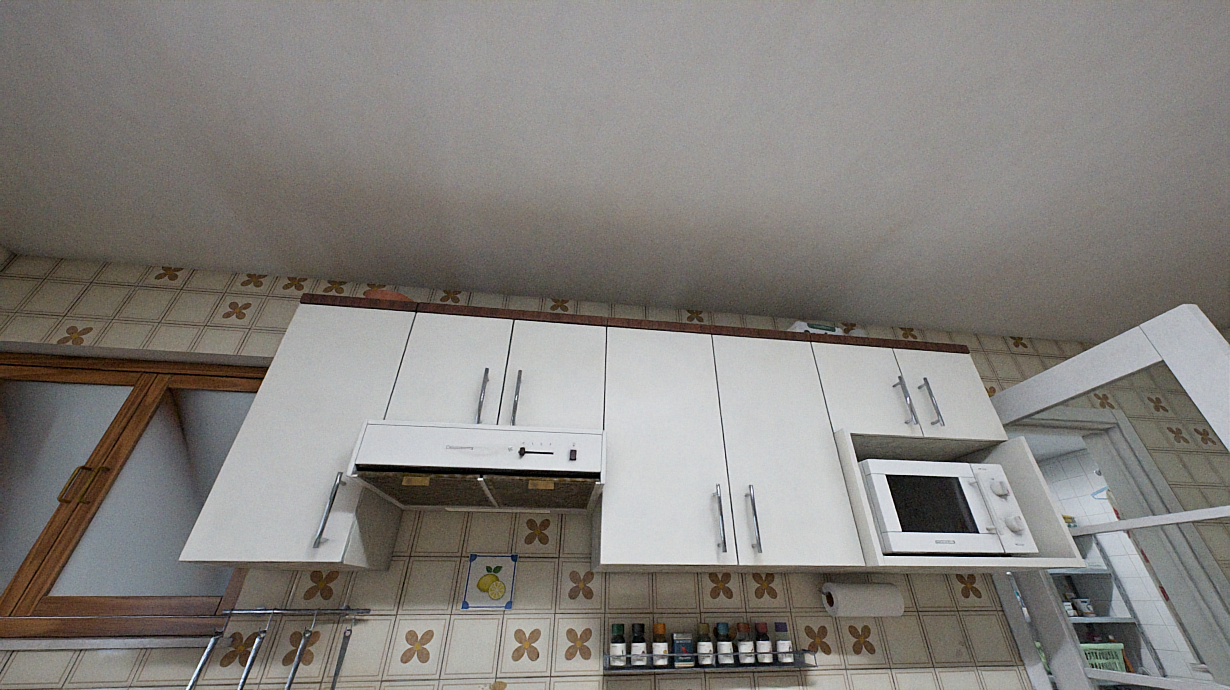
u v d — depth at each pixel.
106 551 1.323
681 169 1.329
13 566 1.275
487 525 1.411
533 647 1.266
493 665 1.232
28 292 1.582
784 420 1.368
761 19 0.985
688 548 1.137
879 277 1.779
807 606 1.425
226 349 1.580
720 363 1.441
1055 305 1.952
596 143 1.253
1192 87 1.119
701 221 1.513
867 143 1.255
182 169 1.325
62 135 1.227
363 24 0.992
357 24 0.992
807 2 0.957
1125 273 1.760
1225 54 1.051
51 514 1.350
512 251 1.641
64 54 1.045
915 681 1.361
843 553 1.187
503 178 1.356
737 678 1.299
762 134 1.229
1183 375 1.146
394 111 1.169
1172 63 1.068
